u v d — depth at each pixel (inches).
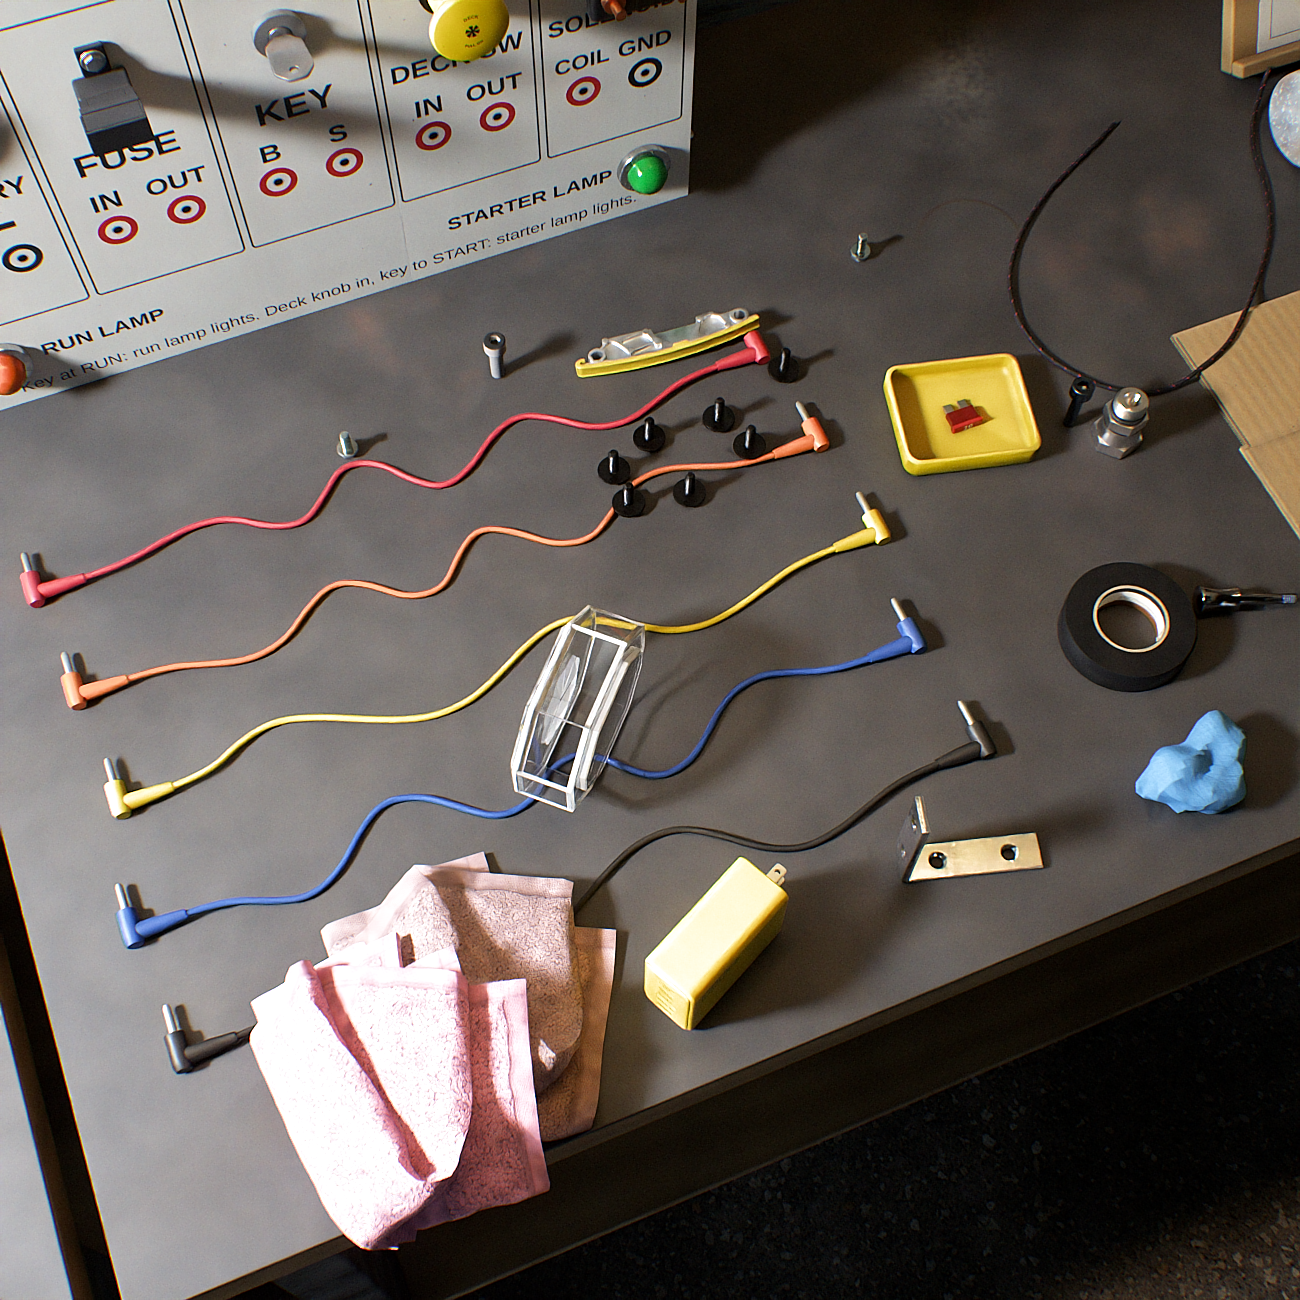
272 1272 31.65
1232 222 42.20
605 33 36.71
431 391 39.72
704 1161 56.86
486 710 36.05
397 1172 29.43
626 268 41.39
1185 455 39.09
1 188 33.89
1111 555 37.88
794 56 44.60
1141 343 40.51
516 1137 30.74
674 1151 56.99
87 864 34.43
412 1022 30.82
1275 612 37.27
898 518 38.27
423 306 40.82
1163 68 44.52
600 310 40.82
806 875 34.45
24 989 59.28
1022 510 38.39
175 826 34.81
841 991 33.38
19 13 30.70
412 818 34.93
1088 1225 64.64
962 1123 66.31
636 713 36.04
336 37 33.96
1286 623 37.15
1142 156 43.15
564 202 40.86
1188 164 43.04
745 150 43.12
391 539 37.91
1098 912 34.15
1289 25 43.86
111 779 34.97
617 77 37.98
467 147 38.01
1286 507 38.17
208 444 39.00
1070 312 40.91
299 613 37.05
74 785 35.20
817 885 34.36
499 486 38.56
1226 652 36.81
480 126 37.62
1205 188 42.69
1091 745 35.80
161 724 35.84
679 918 34.02
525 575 37.53
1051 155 43.14
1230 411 39.30
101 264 36.70
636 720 35.97
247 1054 32.73
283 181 36.70
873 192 42.54
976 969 33.61
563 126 38.64
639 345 39.97
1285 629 37.08
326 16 33.43
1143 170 42.94
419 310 40.77
